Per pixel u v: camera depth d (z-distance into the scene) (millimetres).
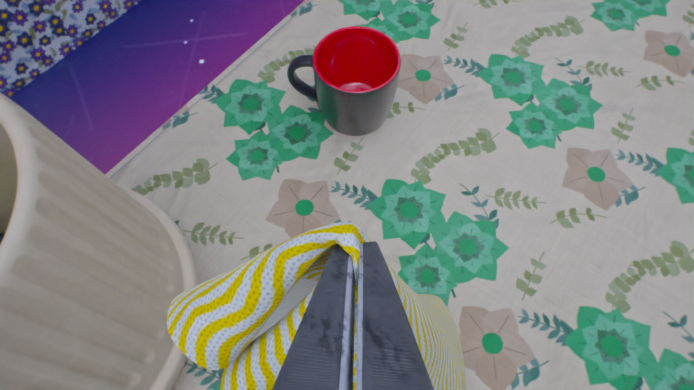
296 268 147
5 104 247
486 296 437
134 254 308
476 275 446
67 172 262
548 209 477
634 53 570
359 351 94
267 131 519
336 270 124
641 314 430
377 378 85
